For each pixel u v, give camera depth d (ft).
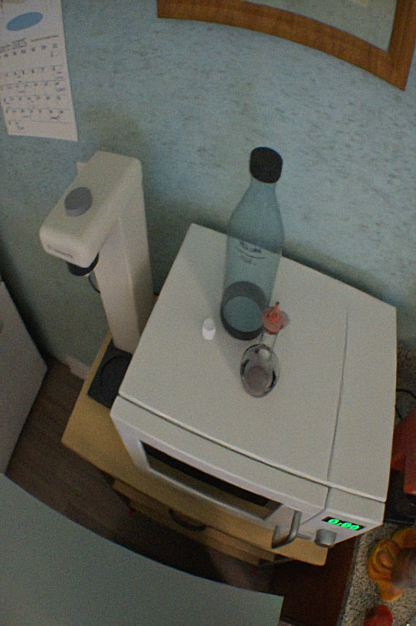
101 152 1.800
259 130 1.848
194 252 2.178
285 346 1.875
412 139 1.435
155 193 2.488
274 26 1.324
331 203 1.970
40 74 1.987
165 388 1.737
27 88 2.105
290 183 2.006
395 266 2.034
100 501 4.856
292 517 1.742
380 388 1.757
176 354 1.832
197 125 1.977
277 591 3.738
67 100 2.105
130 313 2.352
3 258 4.268
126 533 4.647
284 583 3.579
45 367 5.396
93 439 2.500
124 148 2.294
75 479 4.985
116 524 4.702
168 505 2.302
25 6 1.570
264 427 1.653
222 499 2.129
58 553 1.571
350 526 1.538
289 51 1.450
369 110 1.468
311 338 1.905
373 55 1.210
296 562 3.442
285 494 1.498
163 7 1.423
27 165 2.764
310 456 1.580
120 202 1.674
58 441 5.266
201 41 1.581
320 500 1.477
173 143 2.131
